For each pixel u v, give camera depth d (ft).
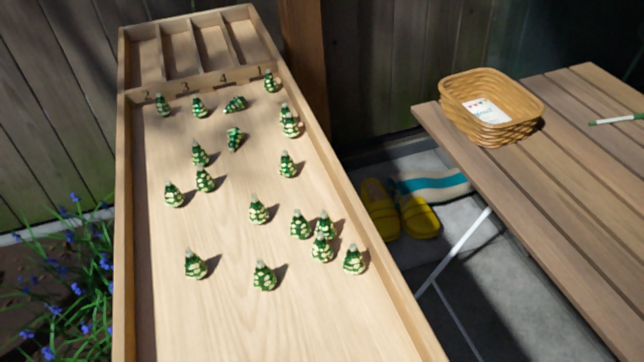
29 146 5.419
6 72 4.833
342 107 6.463
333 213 2.744
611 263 2.405
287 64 5.451
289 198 2.862
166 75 3.929
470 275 5.200
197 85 3.774
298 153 3.179
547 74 3.771
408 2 5.749
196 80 3.743
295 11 4.795
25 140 5.358
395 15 5.807
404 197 5.607
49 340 4.882
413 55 6.274
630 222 2.594
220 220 2.765
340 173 2.773
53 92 5.113
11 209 5.903
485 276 5.176
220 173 3.081
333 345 2.135
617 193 2.769
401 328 2.174
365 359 2.075
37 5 4.537
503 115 3.375
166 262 2.559
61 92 5.140
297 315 2.262
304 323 2.227
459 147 3.172
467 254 5.414
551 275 2.405
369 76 6.273
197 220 2.778
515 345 4.568
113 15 4.801
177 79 3.739
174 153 3.274
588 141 3.126
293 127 3.229
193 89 3.785
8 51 4.718
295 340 2.166
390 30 5.925
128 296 2.285
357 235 2.608
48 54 4.850
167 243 2.661
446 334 4.702
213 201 2.889
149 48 4.528
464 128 3.226
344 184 2.701
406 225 5.605
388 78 6.392
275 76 3.942
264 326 2.230
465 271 5.243
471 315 4.838
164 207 2.880
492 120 3.344
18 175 5.609
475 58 6.638
